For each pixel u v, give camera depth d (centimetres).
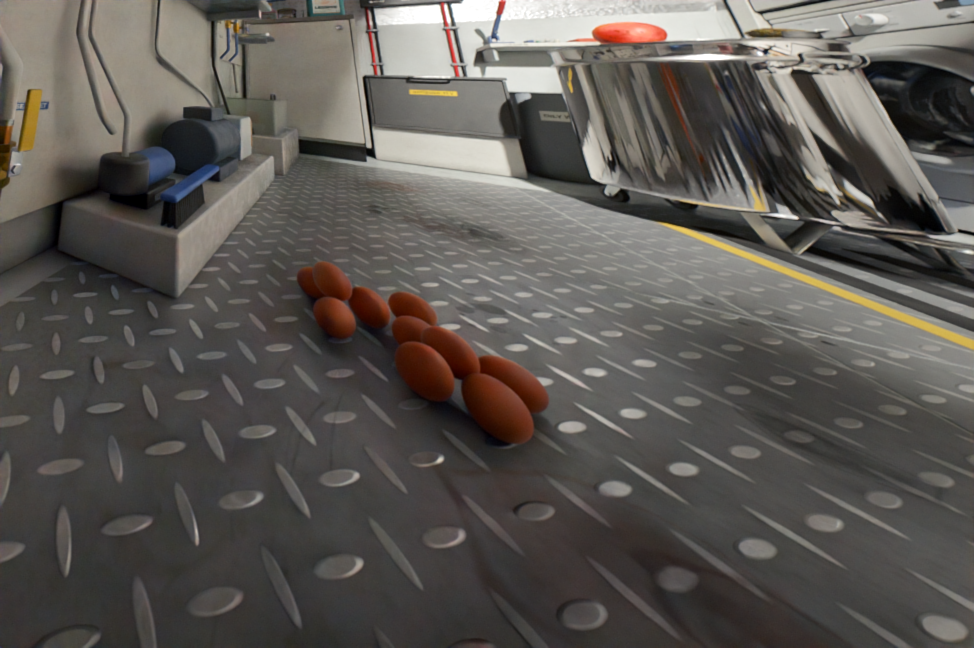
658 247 71.6
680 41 86.8
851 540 23.2
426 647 17.7
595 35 111.5
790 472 27.4
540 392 31.4
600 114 97.3
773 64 78.2
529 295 51.1
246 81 181.2
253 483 24.8
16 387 31.5
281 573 20.2
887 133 71.5
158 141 92.4
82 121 66.6
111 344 37.3
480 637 18.2
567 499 24.8
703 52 84.1
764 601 20.1
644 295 52.7
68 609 18.4
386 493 24.6
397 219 80.3
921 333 46.6
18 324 39.6
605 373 36.7
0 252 50.1
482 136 140.7
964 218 90.3
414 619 18.7
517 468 26.7
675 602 19.8
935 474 27.9
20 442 26.8
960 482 27.3
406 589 19.8
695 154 81.8
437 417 30.7
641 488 25.7
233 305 45.1
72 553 20.6
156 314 42.6
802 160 72.9
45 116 58.5
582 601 19.7
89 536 21.4
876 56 98.3
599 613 19.2
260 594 19.3
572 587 20.2
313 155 159.2
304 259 58.6
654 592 20.2
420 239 69.5
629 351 40.3
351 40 161.6
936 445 30.4
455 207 91.6
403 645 17.8
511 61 165.4
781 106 76.1
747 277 60.2
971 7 85.5
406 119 152.7
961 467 28.5
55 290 46.4
